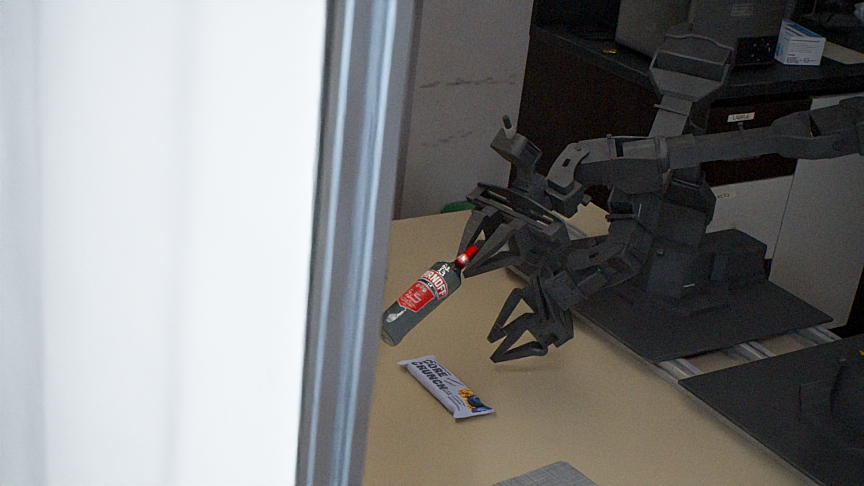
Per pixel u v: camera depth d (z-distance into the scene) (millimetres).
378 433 1591
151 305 687
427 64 3011
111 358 738
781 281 3194
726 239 2001
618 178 1522
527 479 1518
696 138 1506
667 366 1749
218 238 554
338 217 504
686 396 1724
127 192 674
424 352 1786
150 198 657
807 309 1916
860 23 3425
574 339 1852
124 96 649
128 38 632
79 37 670
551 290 1598
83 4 657
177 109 602
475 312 1908
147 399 720
